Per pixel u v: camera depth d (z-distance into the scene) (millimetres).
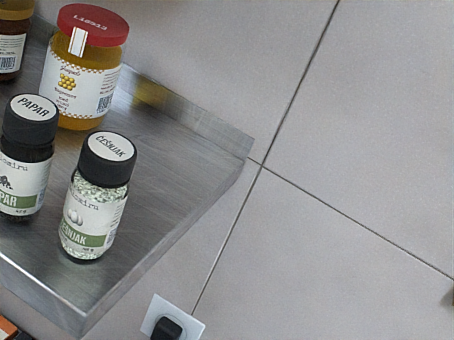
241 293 774
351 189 652
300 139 654
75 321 450
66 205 461
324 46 603
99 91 592
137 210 558
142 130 664
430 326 678
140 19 679
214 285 787
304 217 692
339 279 705
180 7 653
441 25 548
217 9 636
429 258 645
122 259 502
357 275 692
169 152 649
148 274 828
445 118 580
